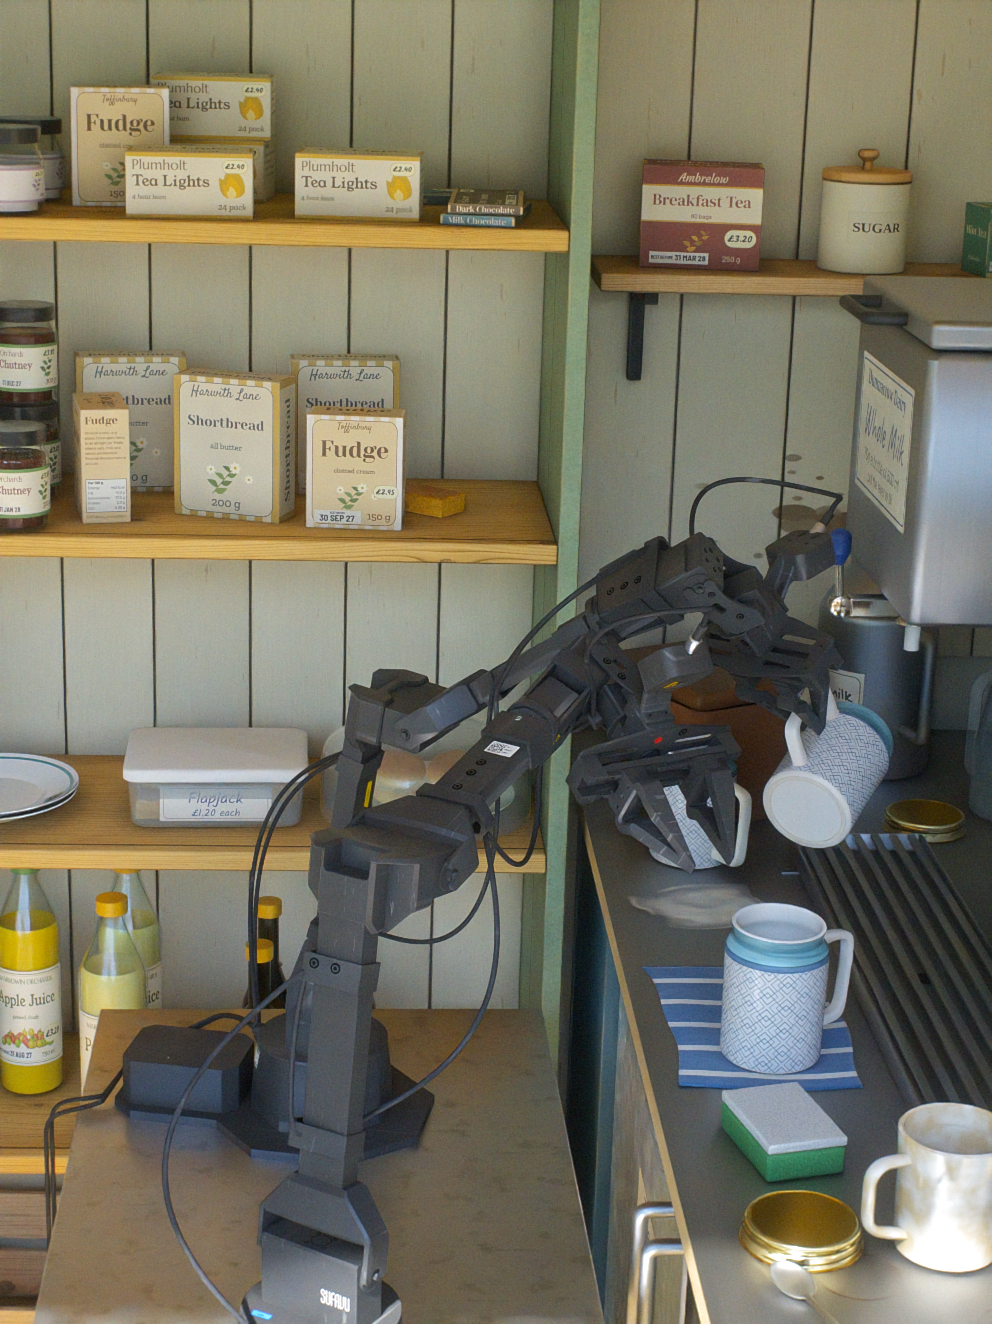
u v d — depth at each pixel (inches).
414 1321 75.84
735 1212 68.12
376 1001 114.07
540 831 101.82
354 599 108.26
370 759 84.31
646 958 85.30
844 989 78.95
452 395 105.77
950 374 79.41
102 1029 95.60
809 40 102.61
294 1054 68.83
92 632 108.06
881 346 86.55
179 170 91.38
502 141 102.67
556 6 99.98
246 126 97.46
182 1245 67.27
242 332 104.48
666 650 73.13
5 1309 104.46
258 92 97.09
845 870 93.72
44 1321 75.17
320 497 96.62
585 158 90.94
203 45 100.87
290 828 101.24
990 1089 74.28
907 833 95.91
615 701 76.54
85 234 90.96
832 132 103.44
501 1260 79.56
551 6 101.14
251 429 96.62
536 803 77.81
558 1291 77.81
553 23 101.41
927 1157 64.35
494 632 109.04
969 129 103.67
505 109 102.29
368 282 104.14
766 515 108.25
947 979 83.89
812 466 107.72
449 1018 97.58
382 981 113.78
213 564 107.44
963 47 102.64
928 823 97.56
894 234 100.08
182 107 97.16
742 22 101.88
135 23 100.46
